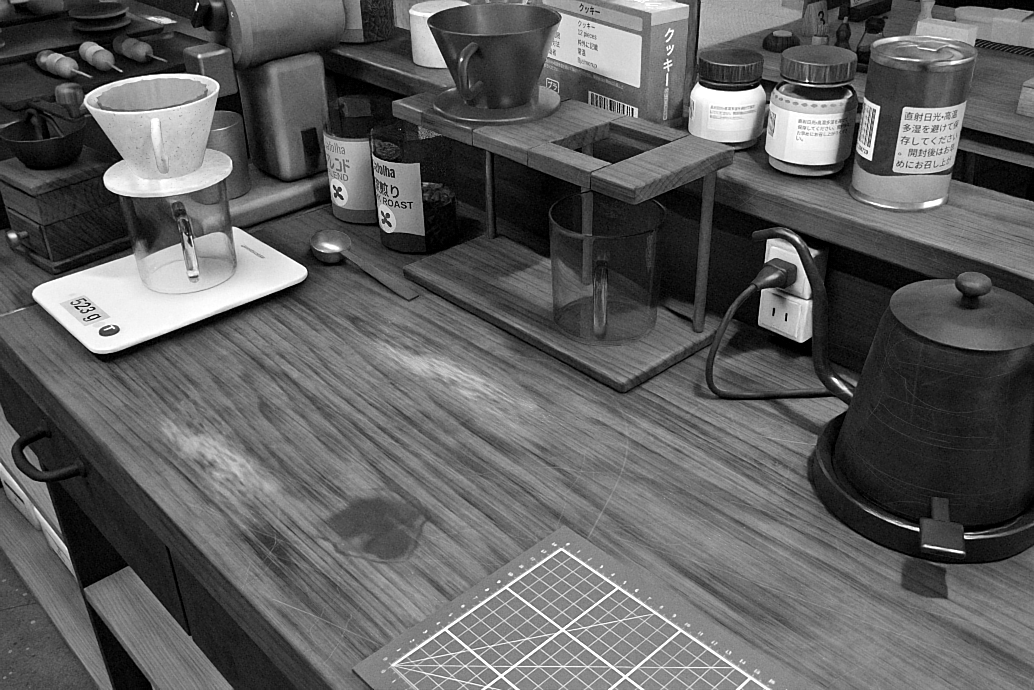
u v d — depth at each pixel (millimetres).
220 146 1106
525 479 743
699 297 878
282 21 1083
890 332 654
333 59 1231
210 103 906
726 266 921
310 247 1094
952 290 667
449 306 973
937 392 630
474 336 923
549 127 866
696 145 819
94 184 1055
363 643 612
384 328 940
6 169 1043
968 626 612
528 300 954
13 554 1839
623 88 943
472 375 866
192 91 949
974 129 1921
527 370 871
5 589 1904
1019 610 622
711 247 926
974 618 617
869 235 764
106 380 874
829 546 675
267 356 902
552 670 586
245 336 933
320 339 925
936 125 739
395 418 814
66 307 951
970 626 612
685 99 2510
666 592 642
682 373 861
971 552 651
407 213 1046
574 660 592
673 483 735
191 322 929
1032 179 2824
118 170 947
